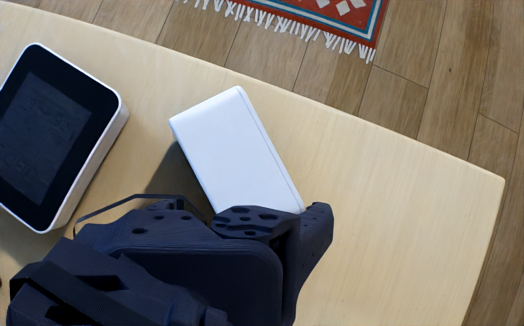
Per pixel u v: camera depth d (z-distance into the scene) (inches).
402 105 50.08
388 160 13.27
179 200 8.07
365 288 12.95
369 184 13.13
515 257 52.14
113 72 12.02
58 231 11.52
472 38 52.50
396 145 13.34
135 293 3.91
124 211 11.89
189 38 46.30
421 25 51.19
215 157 8.62
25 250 11.29
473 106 51.86
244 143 8.73
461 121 51.41
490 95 52.47
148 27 45.60
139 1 45.55
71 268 3.81
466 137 51.42
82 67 11.87
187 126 8.56
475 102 51.96
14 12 11.51
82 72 10.19
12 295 3.47
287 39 48.13
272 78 47.61
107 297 3.42
